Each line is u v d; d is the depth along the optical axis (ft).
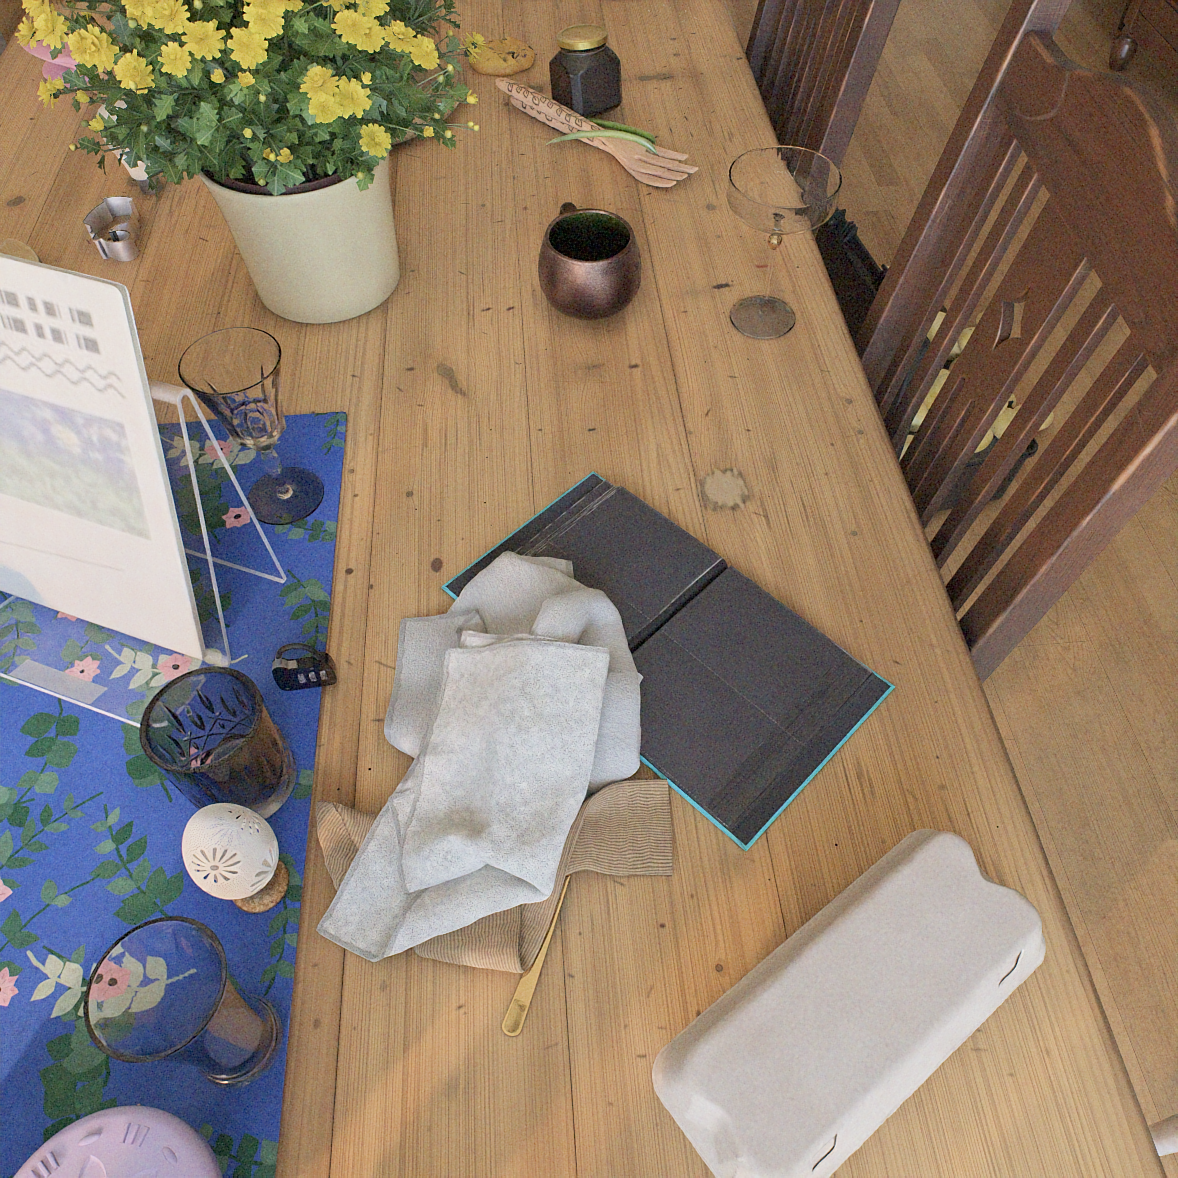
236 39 2.314
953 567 5.794
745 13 10.184
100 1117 1.692
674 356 3.220
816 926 1.930
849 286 5.349
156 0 2.286
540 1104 1.904
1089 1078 1.920
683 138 4.035
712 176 3.862
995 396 2.582
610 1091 1.916
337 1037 1.981
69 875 2.179
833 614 2.592
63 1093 1.912
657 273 3.490
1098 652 5.426
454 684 2.371
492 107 4.205
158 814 2.263
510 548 2.728
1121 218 2.084
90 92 4.323
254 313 3.380
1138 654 5.415
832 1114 1.658
